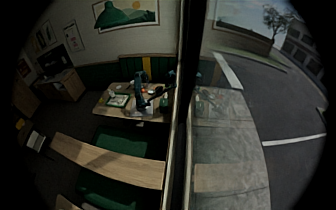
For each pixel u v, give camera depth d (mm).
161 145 1263
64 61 1844
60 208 402
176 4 1071
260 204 882
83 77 2311
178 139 767
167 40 1555
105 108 1282
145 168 587
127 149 1218
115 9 535
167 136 1353
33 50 1337
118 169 569
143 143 1276
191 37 392
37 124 1782
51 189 870
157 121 1162
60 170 1187
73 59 1846
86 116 2080
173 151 754
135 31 1447
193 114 2143
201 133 1859
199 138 1795
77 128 1853
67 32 1272
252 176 1245
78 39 1456
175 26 1352
